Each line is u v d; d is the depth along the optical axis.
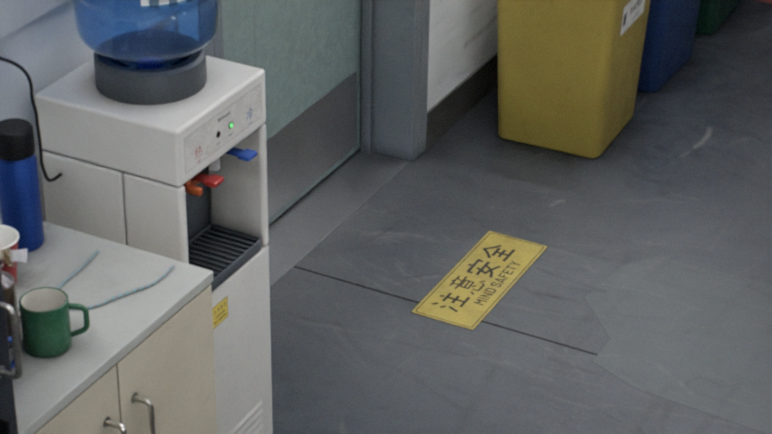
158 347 3.147
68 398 2.925
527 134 5.303
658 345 4.415
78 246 3.317
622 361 4.353
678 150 5.304
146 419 3.173
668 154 5.281
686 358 4.369
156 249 3.443
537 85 5.205
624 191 5.085
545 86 5.195
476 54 5.464
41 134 3.449
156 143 3.321
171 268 3.248
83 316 3.015
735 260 4.769
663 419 4.154
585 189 5.092
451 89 5.359
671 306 4.569
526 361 4.348
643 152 5.290
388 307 4.547
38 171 3.590
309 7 4.774
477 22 5.408
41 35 3.487
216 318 3.598
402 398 4.210
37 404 2.892
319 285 4.632
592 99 5.147
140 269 3.251
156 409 3.196
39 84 3.521
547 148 5.299
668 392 4.245
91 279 3.220
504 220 4.934
